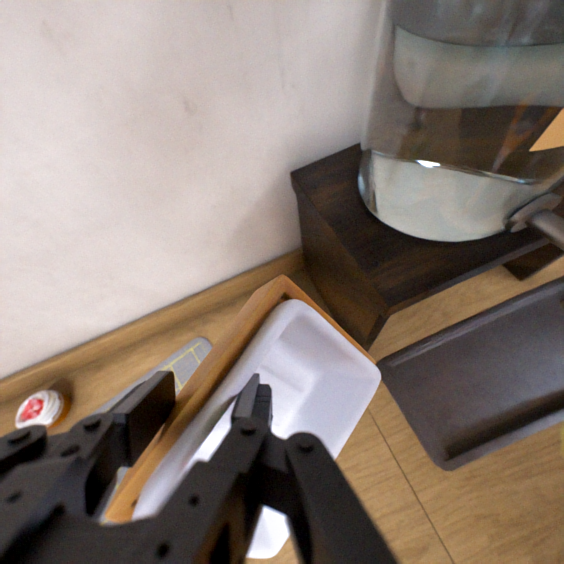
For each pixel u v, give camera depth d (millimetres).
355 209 287
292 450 75
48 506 59
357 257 257
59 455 75
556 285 447
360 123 340
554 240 194
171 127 260
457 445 391
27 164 242
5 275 322
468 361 442
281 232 455
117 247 349
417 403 426
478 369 434
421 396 429
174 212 340
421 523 337
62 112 223
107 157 260
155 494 99
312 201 304
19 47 190
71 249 326
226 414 138
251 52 238
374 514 348
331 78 282
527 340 443
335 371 160
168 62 222
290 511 74
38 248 309
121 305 447
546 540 315
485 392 418
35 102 213
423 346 438
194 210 349
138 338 522
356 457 380
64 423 481
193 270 446
